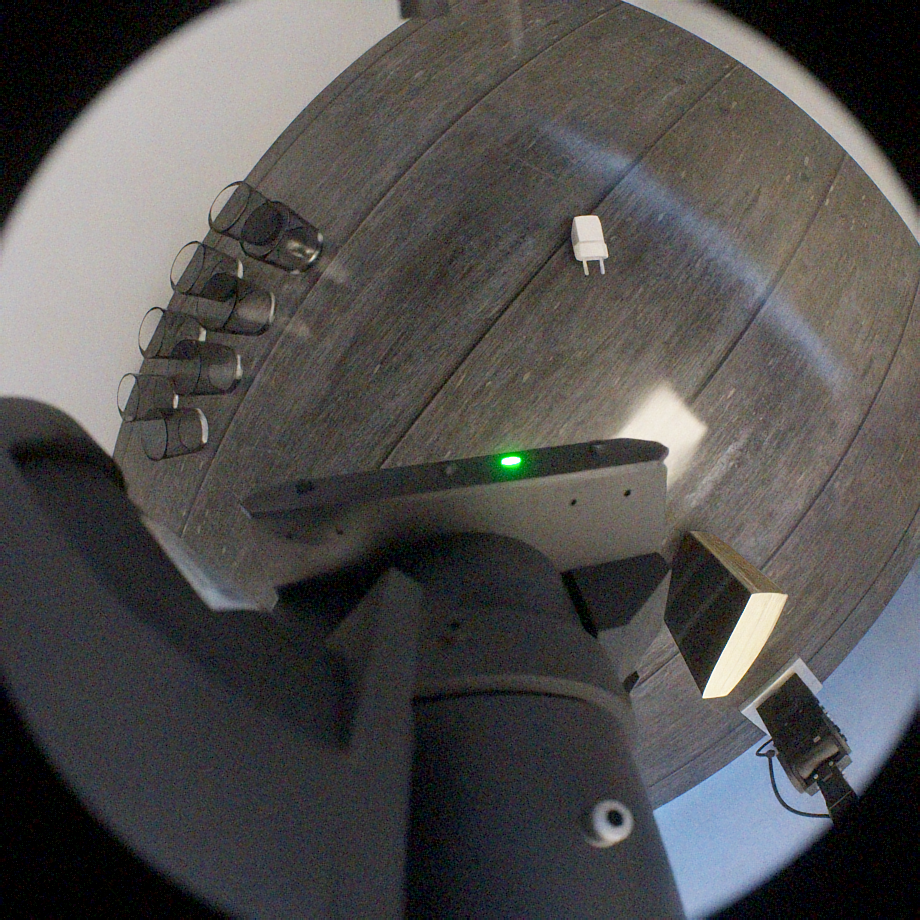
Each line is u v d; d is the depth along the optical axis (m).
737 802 0.494
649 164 0.367
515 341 0.435
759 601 0.251
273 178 0.465
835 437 0.362
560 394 0.433
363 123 0.427
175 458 0.564
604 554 0.103
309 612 0.098
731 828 0.440
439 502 0.097
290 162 0.457
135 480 0.601
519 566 0.087
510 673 0.052
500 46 0.368
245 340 0.505
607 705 0.055
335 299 0.470
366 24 0.345
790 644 0.404
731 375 0.388
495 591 0.076
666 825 0.595
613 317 0.409
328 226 0.459
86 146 0.195
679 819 0.583
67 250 0.281
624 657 0.084
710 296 0.380
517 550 0.094
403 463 0.479
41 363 0.341
